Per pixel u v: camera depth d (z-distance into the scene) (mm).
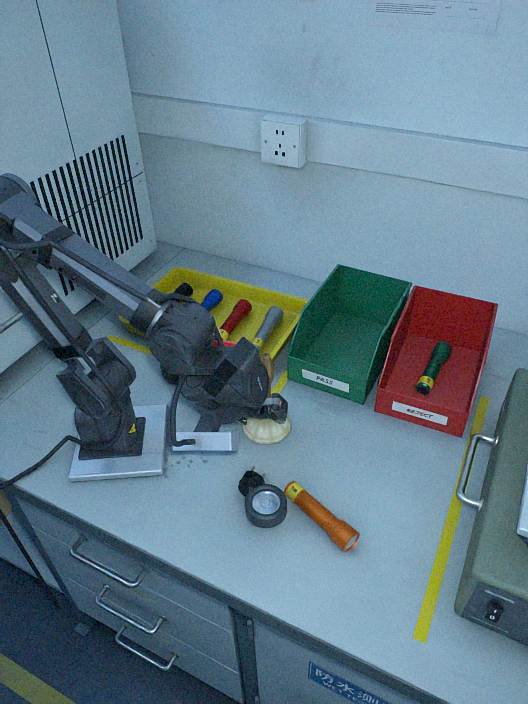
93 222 1099
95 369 738
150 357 1059
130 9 1084
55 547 1102
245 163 1179
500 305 1105
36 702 1305
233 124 1107
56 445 870
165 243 1400
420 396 960
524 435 737
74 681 1340
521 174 915
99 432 839
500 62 854
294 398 968
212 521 782
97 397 761
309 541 756
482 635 656
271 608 686
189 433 720
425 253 1112
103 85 1018
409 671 627
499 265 1055
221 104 1115
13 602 1494
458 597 643
